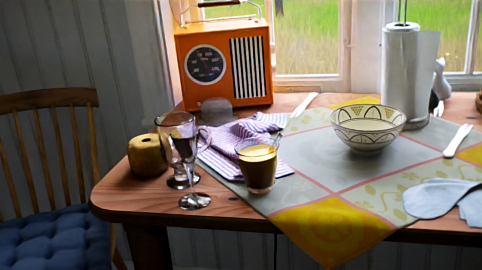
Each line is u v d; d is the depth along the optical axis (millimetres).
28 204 1725
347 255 744
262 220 779
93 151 1353
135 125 1474
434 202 771
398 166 908
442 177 855
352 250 737
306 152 1001
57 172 1629
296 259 1547
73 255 1133
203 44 1215
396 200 795
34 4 1379
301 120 1177
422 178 857
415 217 743
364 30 1280
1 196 1740
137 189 910
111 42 1373
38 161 1628
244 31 1208
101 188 927
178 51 1217
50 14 1381
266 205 813
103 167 1573
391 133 901
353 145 936
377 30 1272
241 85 1266
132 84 1415
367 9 1255
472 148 954
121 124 1485
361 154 962
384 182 855
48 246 1181
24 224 1302
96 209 861
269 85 1270
